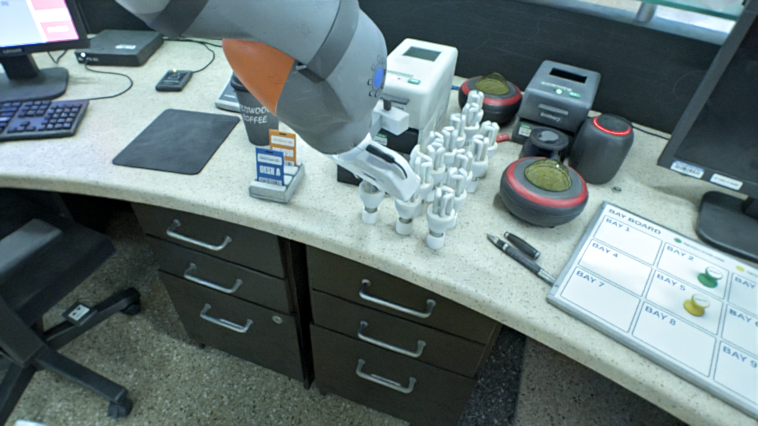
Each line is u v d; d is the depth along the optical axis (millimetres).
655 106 1013
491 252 707
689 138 748
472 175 795
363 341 955
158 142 896
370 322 891
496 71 1159
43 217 1101
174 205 793
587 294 638
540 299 639
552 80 908
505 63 1136
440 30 1152
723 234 743
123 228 1750
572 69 958
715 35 922
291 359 1140
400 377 998
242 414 1221
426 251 702
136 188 791
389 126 605
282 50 345
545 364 1381
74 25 1009
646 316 612
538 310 624
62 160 841
